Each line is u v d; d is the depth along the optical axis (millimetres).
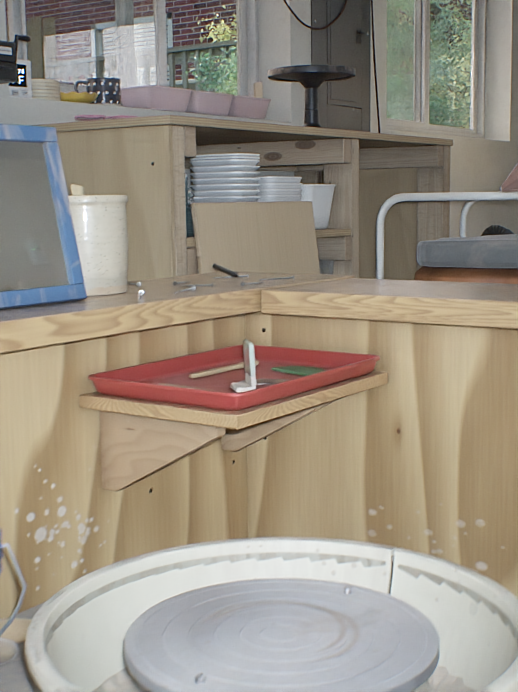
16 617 1365
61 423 1507
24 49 2691
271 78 3039
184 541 1757
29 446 1461
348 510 1776
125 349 1607
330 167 2803
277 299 1685
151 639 1022
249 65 3532
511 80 4959
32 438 1464
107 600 1157
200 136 2585
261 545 1257
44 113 2609
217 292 1631
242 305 1669
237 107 3230
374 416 1725
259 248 2426
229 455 1844
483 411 1613
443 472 1664
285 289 1704
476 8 4957
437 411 1658
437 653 985
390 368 1697
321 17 3588
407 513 1711
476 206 4736
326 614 1079
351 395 1745
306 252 2585
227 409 1395
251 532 1902
